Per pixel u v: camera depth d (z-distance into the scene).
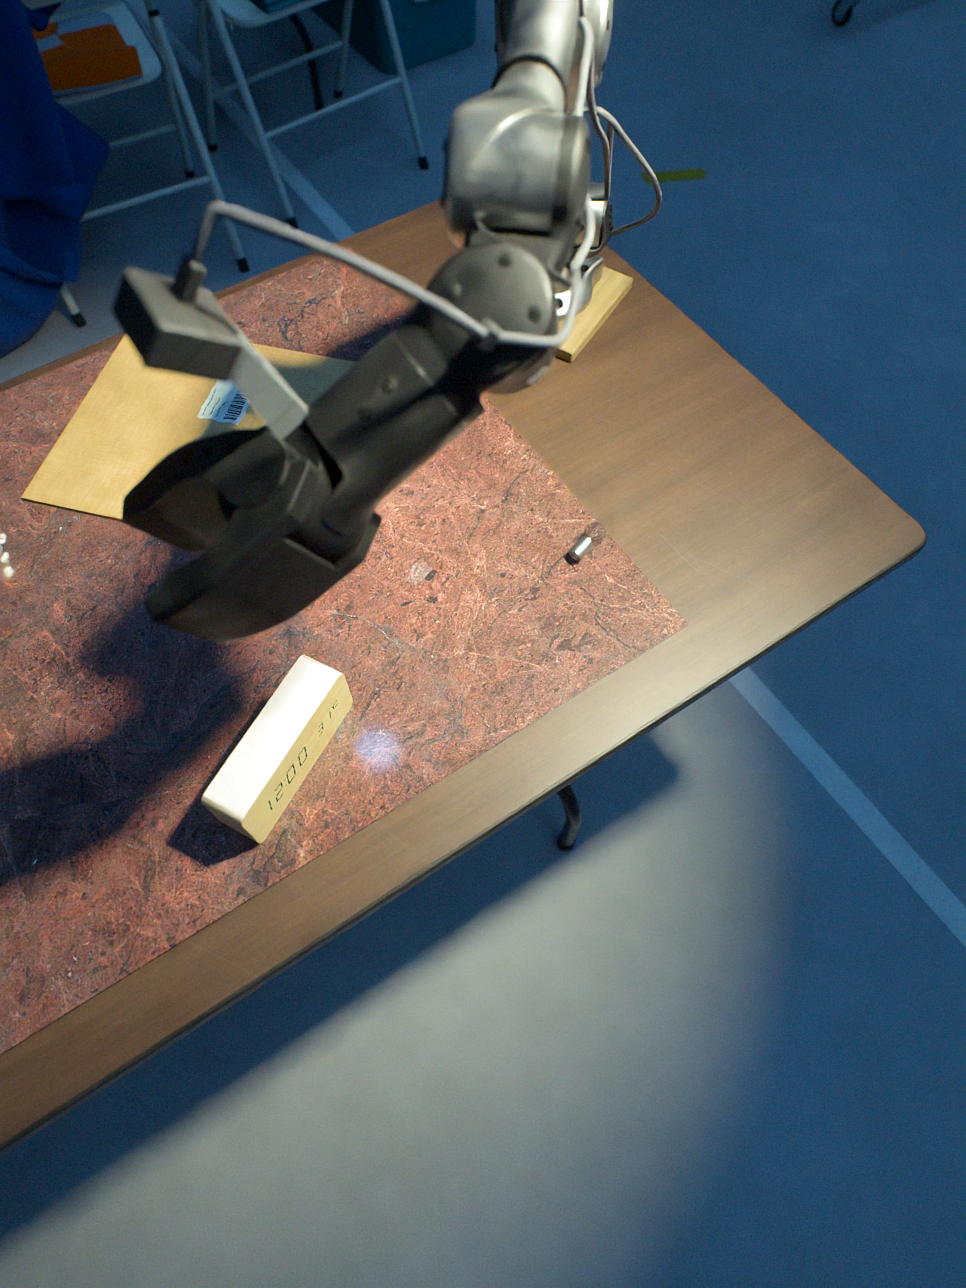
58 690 0.772
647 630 0.795
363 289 1.025
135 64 1.753
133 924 0.672
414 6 2.445
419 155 2.320
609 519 0.860
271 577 0.454
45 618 0.808
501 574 0.827
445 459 0.897
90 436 0.912
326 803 0.718
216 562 0.428
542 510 0.863
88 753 0.742
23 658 0.788
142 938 0.667
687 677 0.774
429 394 0.425
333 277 1.036
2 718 0.759
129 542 0.850
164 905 0.679
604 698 0.765
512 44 0.451
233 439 0.441
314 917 0.676
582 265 0.985
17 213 1.866
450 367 0.421
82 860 0.697
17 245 1.915
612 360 0.967
